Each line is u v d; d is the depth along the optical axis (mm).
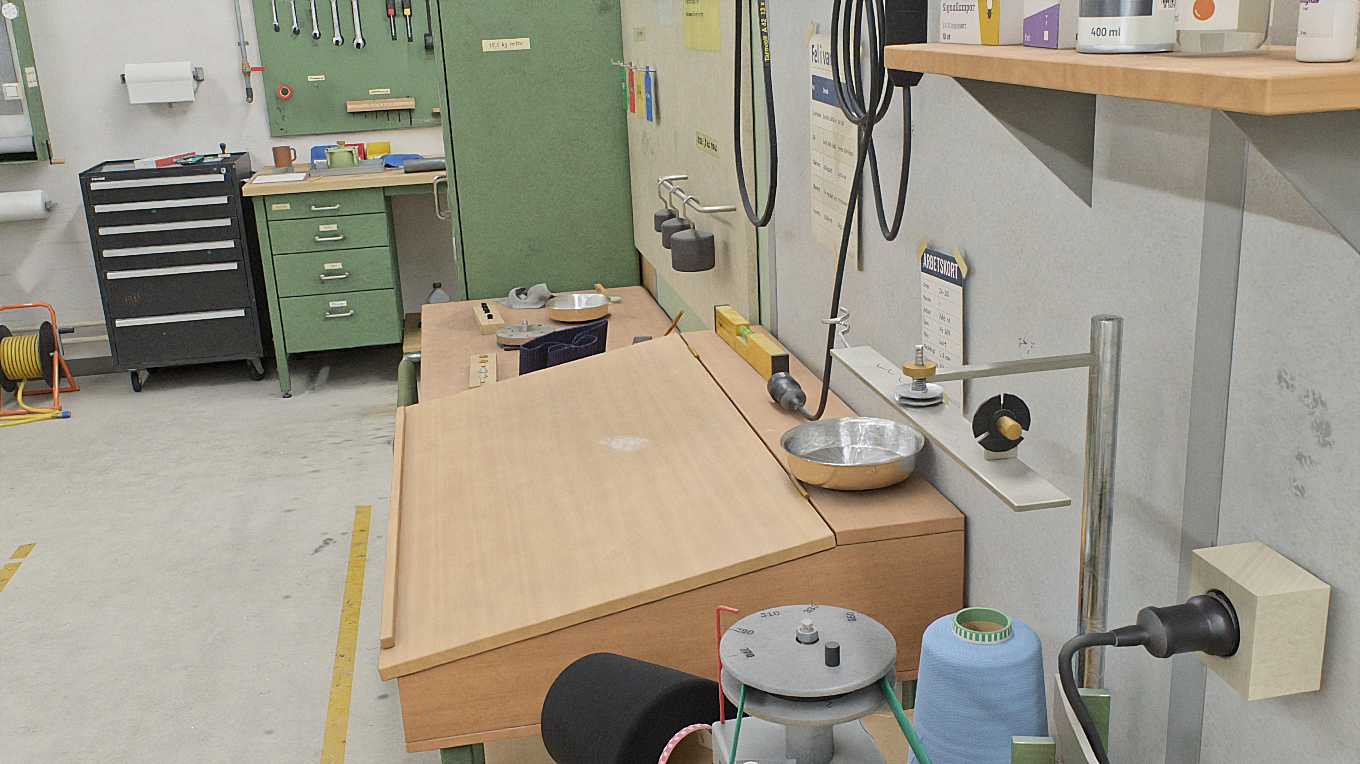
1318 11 561
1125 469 944
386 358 5985
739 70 1826
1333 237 697
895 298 1400
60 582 3738
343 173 5366
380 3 5723
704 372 1760
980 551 1234
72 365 5916
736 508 1318
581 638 1200
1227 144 779
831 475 1284
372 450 4735
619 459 1523
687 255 2088
